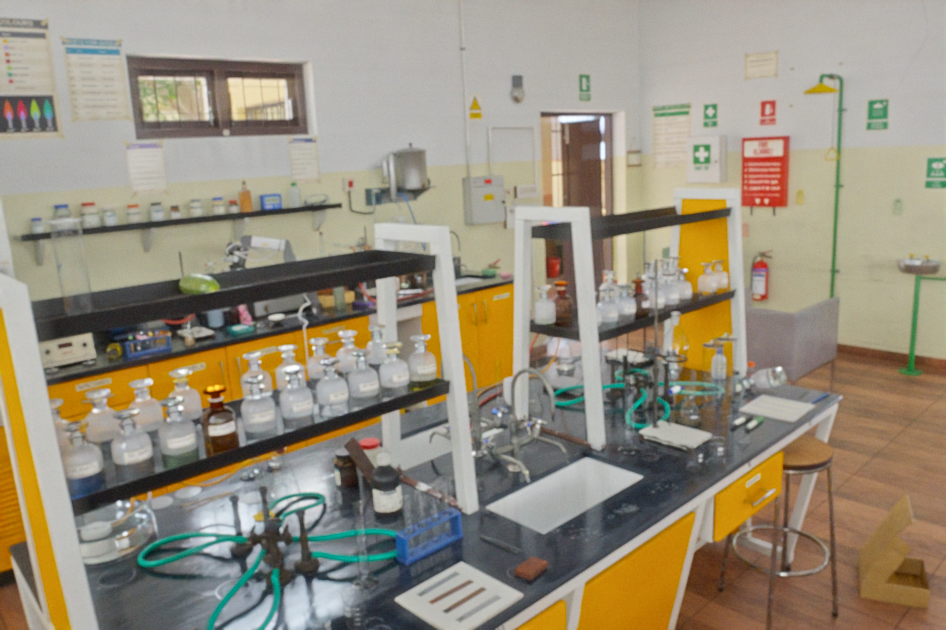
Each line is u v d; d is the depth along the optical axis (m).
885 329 5.737
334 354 4.179
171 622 1.535
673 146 6.853
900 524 2.708
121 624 1.532
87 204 3.684
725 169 6.482
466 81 5.452
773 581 2.564
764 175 6.174
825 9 5.625
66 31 3.629
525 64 5.911
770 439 2.347
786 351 4.482
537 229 2.414
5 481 3.030
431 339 4.669
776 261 6.313
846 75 5.605
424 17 5.163
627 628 2.019
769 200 6.182
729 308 2.973
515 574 1.665
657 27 6.742
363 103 4.907
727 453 2.260
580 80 6.398
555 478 2.239
